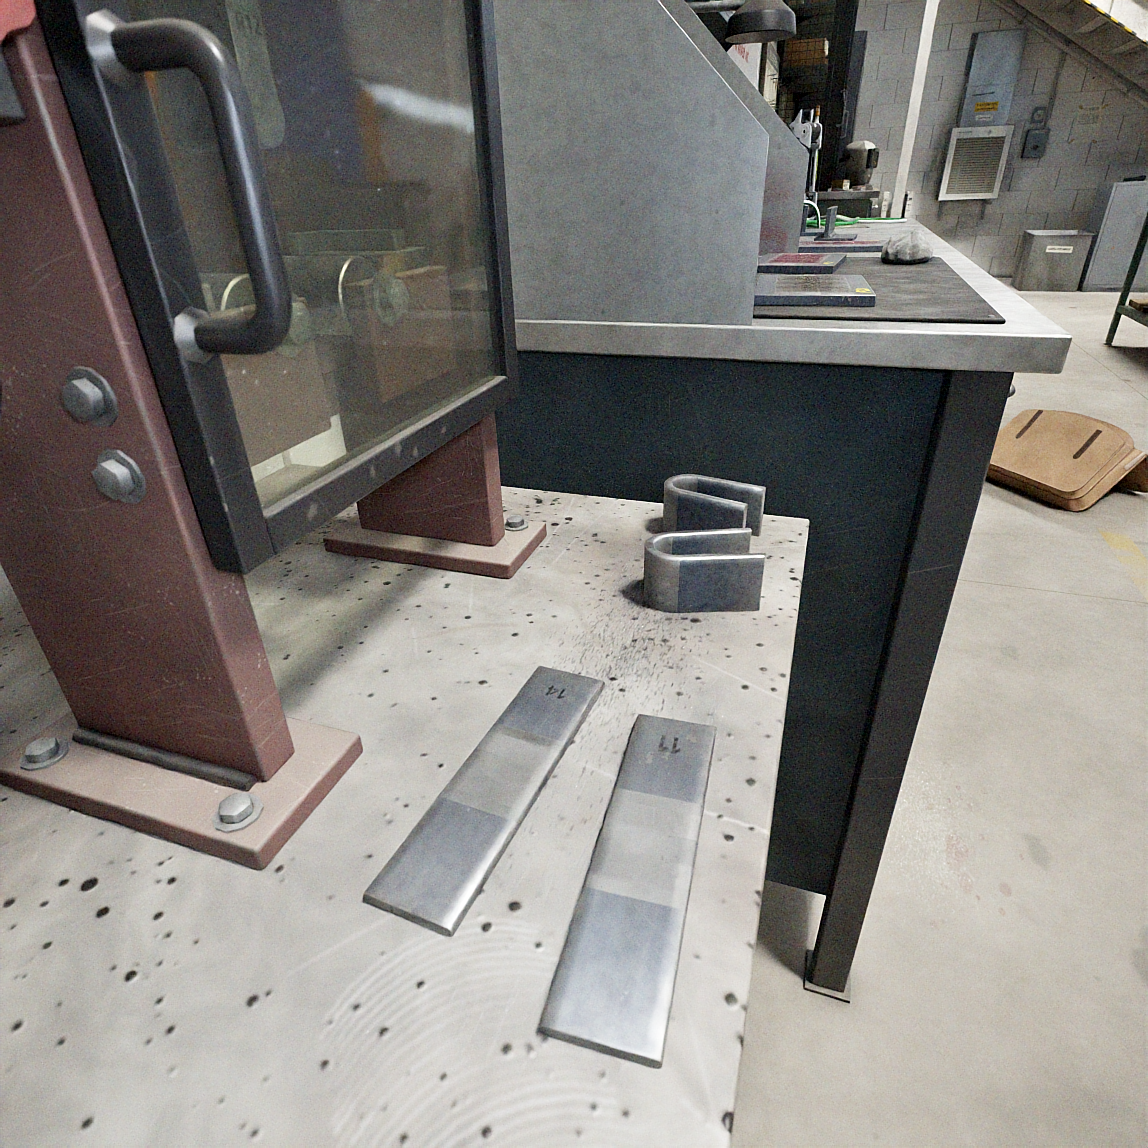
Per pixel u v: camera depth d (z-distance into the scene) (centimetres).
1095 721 145.4
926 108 700.6
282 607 44.8
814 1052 92.2
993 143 678.7
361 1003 22.8
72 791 29.8
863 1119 85.5
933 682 158.1
